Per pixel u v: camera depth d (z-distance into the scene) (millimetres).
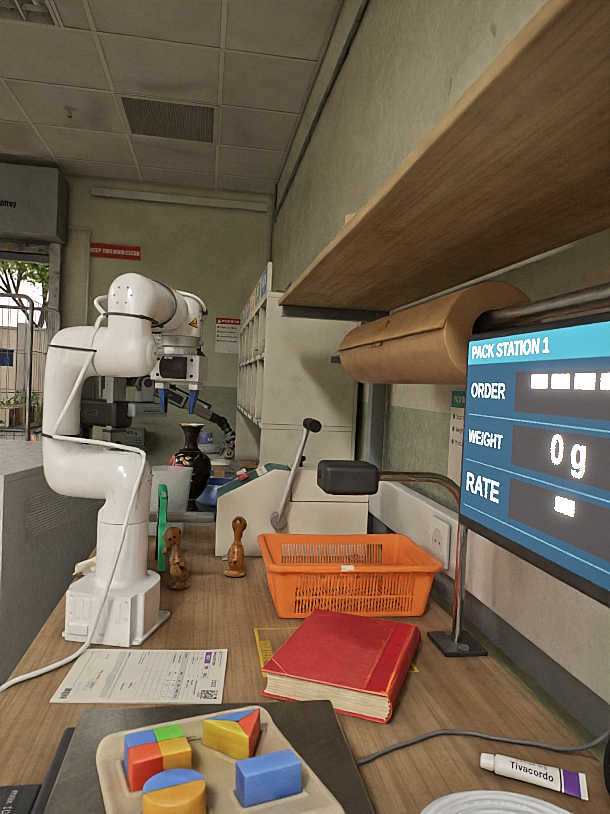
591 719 732
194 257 5129
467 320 759
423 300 1460
